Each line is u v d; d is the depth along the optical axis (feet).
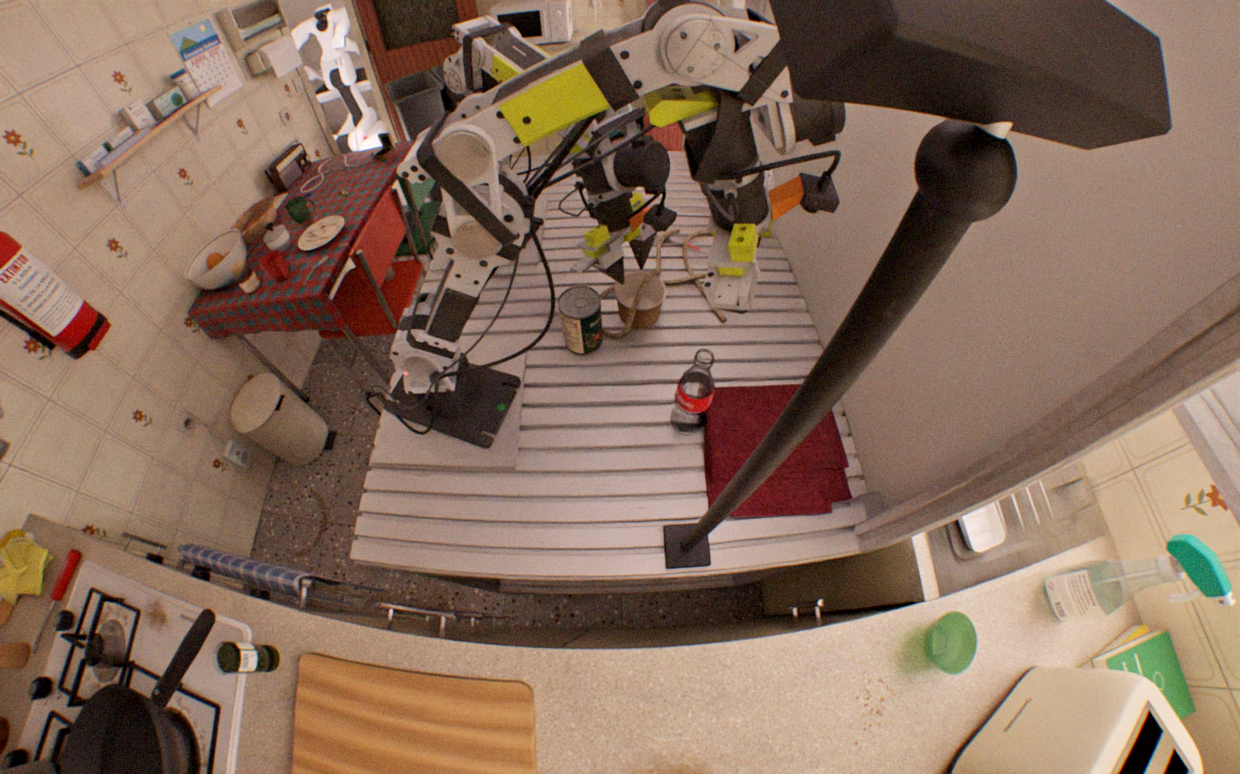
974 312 1.093
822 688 1.313
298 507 4.603
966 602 1.420
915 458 1.424
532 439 1.992
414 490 1.838
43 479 1.687
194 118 3.099
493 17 5.936
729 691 1.350
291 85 4.669
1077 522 1.518
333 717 1.189
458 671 1.408
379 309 4.595
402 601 4.022
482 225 1.074
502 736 1.218
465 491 1.840
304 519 4.514
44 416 1.751
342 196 4.443
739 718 1.281
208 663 1.237
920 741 1.097
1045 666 1.143
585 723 1.298
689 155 1.114
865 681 1.302
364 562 1.660
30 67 1.279
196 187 3.366
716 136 0.903
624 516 1.770
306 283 3.513
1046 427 0.715
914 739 1.109
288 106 4.725
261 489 4.598
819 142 0.998
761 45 0.708
